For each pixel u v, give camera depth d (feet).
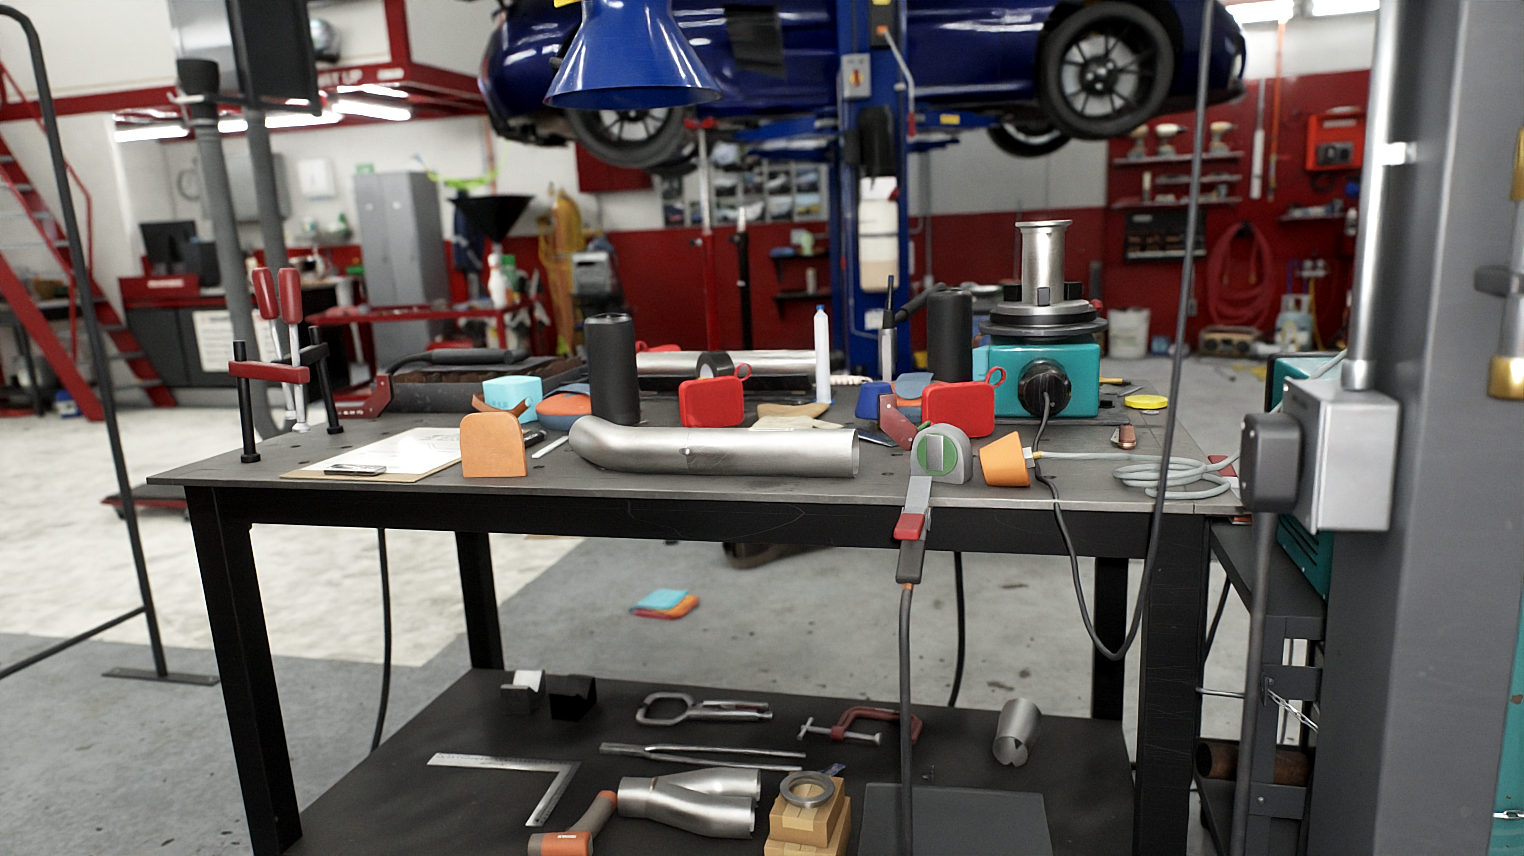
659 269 28.211
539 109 18.234
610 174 27.293
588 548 12.098
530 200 27.521
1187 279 2.597
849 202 14.551
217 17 12.604
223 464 4.866
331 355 24.658
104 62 23.629
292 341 4.625
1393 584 2.402
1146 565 2.900
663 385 6.034
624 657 8.988
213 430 21.191
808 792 4.910
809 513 3.975
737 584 10.645
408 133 29.297
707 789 5.313
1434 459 2.271
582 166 27.453
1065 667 8.350
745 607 10.002
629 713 6.493
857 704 6.455
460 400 5.902
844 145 13.839
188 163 31.572
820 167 26.352
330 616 10.337
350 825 5.411
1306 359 5.208
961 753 5.810
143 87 23.484
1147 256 24.310
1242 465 2.663
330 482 4.402
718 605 10.090
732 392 5.071
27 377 24.096
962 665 7.005
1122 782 5.437
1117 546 3.680
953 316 5.402
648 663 8.839
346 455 4.854
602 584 10.854
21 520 14.742
